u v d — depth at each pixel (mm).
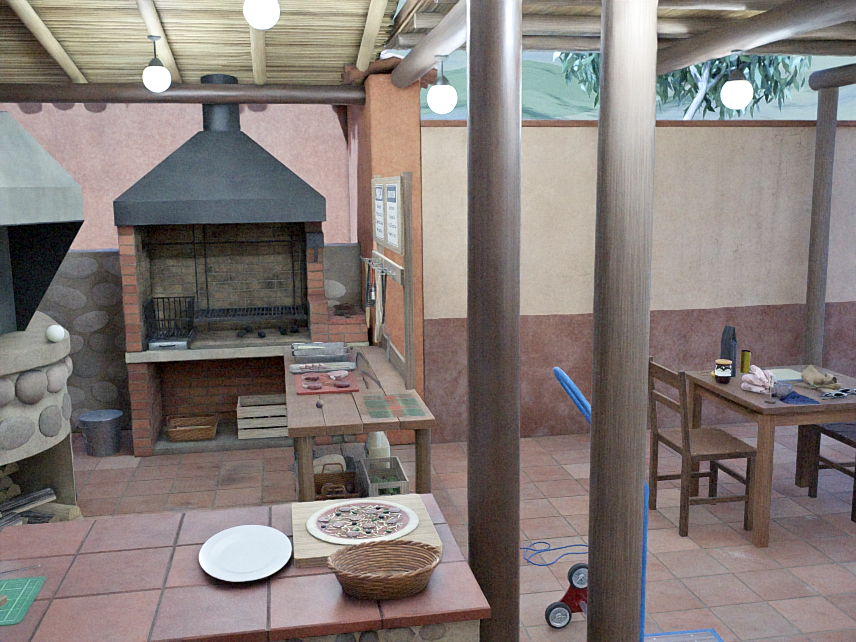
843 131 6268
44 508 4374
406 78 5178
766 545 4279
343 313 6144
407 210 3904
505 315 1996
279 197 5720
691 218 6164
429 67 4658
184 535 2179
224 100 5704
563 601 3545
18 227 4335
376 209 4775
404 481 4109
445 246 5872
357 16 4891
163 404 6428
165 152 7146
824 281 6215
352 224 7290
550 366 6152
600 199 2041
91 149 7039
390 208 4187
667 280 6208
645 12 1936
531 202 5931
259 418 6081
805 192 6292
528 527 4575
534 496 5030
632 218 2003
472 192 1974
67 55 5262
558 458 5722
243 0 4595
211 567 1950
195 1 4578
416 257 5848
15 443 3914
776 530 4492
